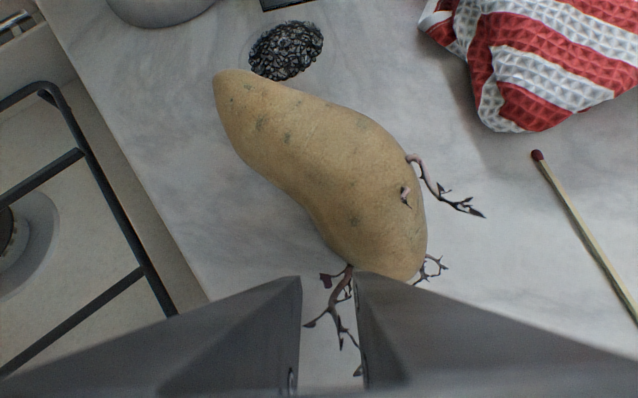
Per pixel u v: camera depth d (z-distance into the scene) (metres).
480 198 0.162
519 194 0.161
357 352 0.142
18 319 0.254
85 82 0.222
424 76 0.193
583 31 0.148
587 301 0.140
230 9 0.233
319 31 0.214
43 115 0.331
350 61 0.203
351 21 0.216
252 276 0.160
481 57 0.168
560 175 0.162
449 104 0.184
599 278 0.143
